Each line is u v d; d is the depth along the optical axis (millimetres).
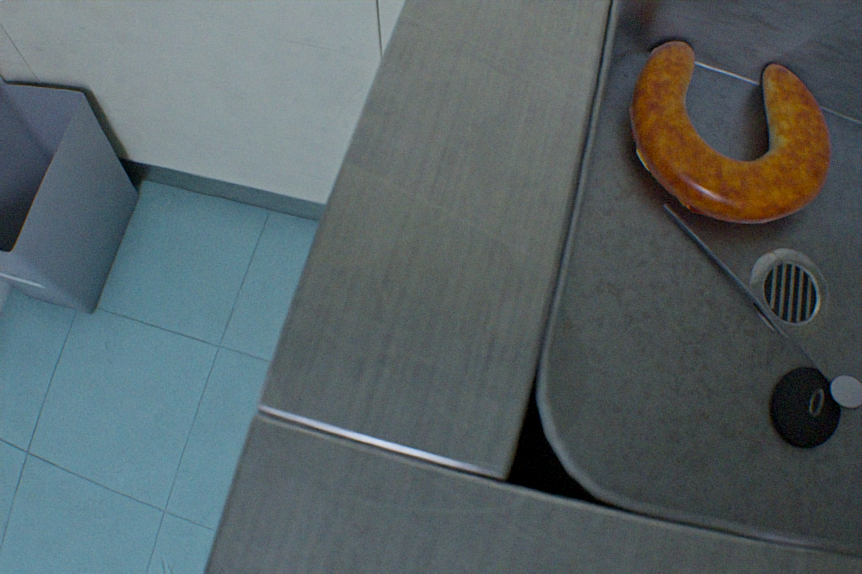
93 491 1142
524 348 283
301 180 1164
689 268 449
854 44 424
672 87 455
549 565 255
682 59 463
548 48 331
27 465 1156
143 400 1195
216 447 1167
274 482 267
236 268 1272
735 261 450
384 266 295
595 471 409
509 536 259
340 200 305
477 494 264
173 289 1262
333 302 290
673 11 467
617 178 472
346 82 870
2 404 1194
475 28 335
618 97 494
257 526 262
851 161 476
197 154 1174
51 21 876
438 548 258
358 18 747
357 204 305
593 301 443
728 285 445
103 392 1200
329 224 302
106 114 1116
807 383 413
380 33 767
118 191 1230
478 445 270
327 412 276
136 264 1280
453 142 314
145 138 1166
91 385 1205
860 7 393
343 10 740
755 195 428
